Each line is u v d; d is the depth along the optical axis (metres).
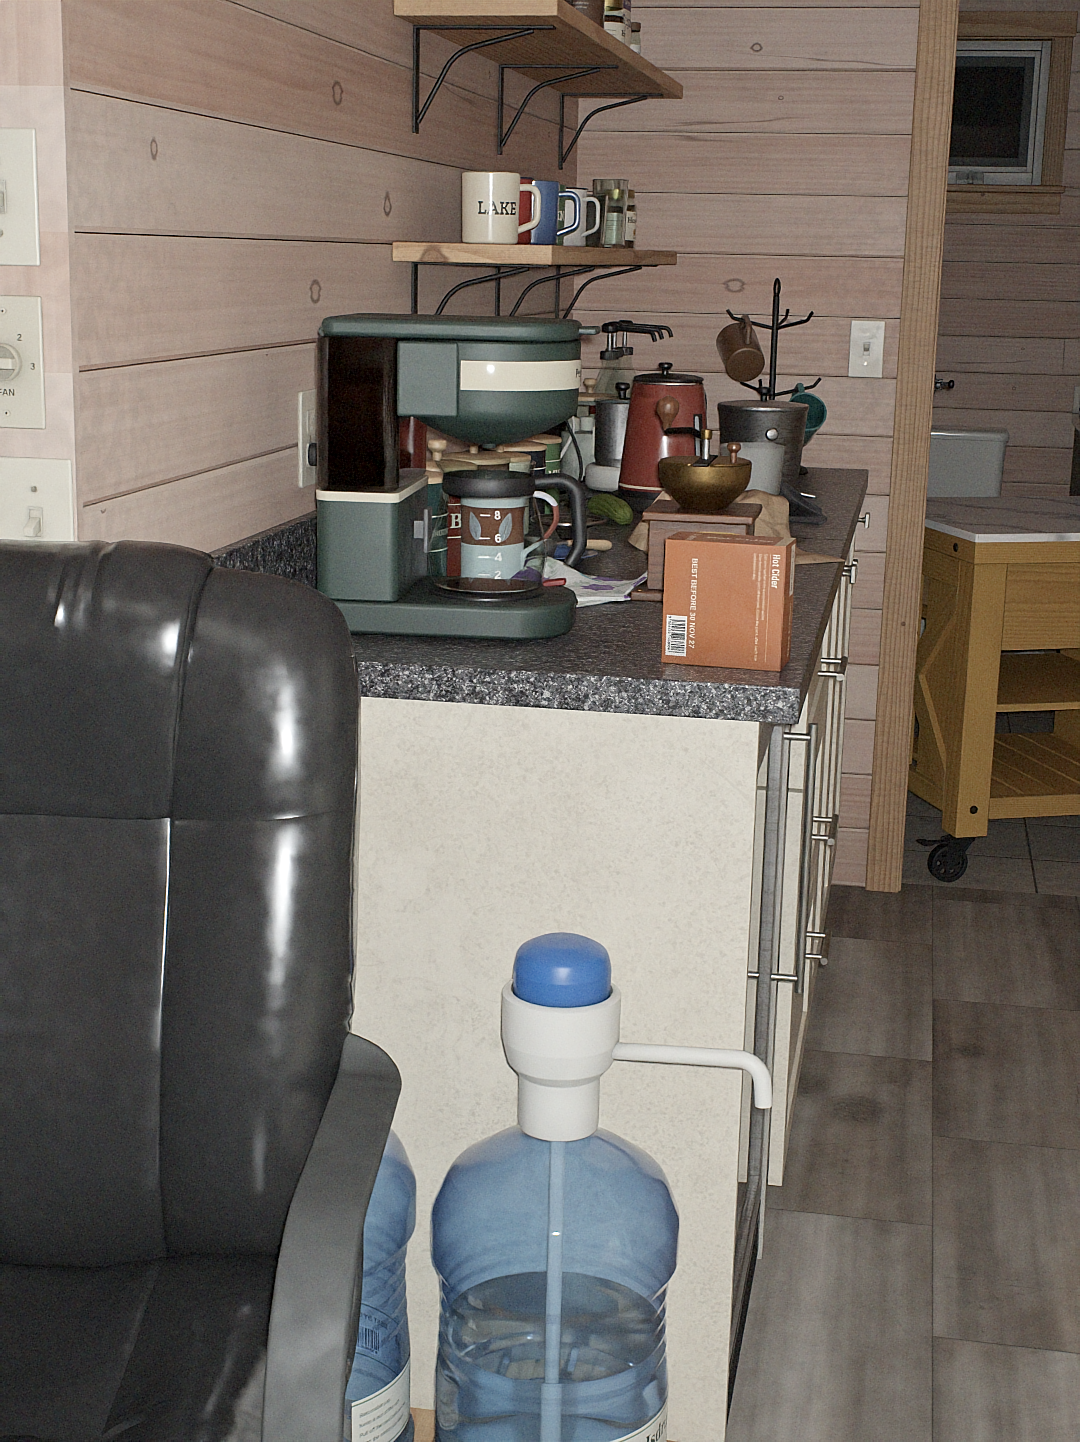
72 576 1.575
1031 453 6.711
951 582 4.327
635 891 2.074
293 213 2.323
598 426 3.578
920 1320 2.574
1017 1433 2.329
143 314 1.899
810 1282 2.663
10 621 1.573
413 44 2.787
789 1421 2.343
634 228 3.904
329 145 2.443
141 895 1.610
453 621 2.163
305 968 1.575
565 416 2.165
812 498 3.570
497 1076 2.149
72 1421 1.425
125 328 1.859
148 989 1.600
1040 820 4.911
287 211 2.301
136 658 1.566
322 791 1.584
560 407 2.148
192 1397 1.396
